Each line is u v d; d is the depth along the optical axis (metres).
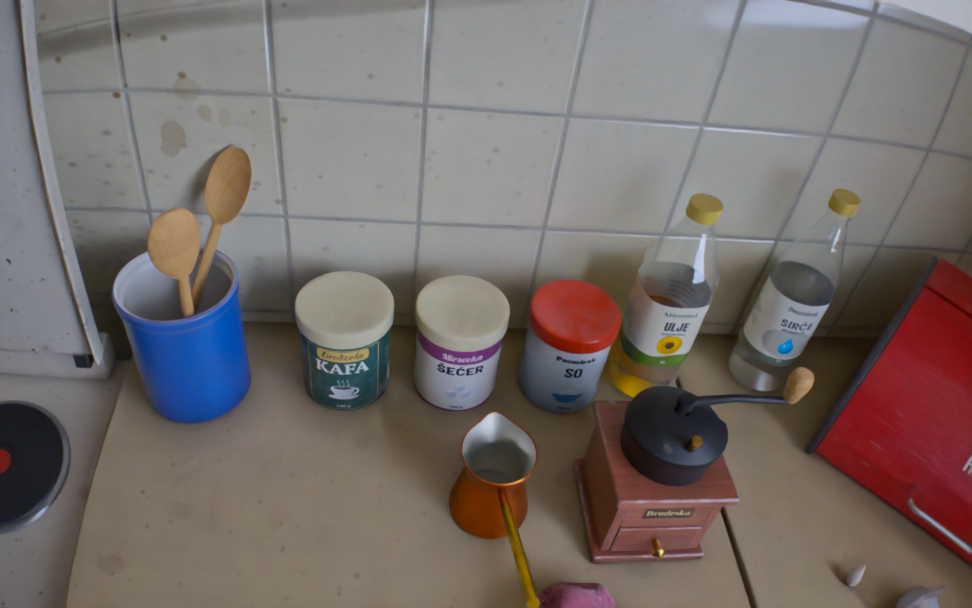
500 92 0.723
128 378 0.821
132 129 0.715
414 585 0.682
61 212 0.666
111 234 0.801
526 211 0.827
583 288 0.838
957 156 0.818
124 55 0.660
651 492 0.654
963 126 0.787
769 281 0.848
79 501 0.733
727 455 0.843
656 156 0.790
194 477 0.738
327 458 0.775
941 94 0.756
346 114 0.726
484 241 0.852
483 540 0.726
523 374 0.859
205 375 0.745
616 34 0.691
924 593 0.667
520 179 0.796
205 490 0.728
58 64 0.654
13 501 0.704
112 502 0.701
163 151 0.736
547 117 0.747
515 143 0.765
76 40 0.640
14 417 0.786
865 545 0.767
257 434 0.787
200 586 0.652
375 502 0.743
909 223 0.887
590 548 0.724
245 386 0.815
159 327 0.679
